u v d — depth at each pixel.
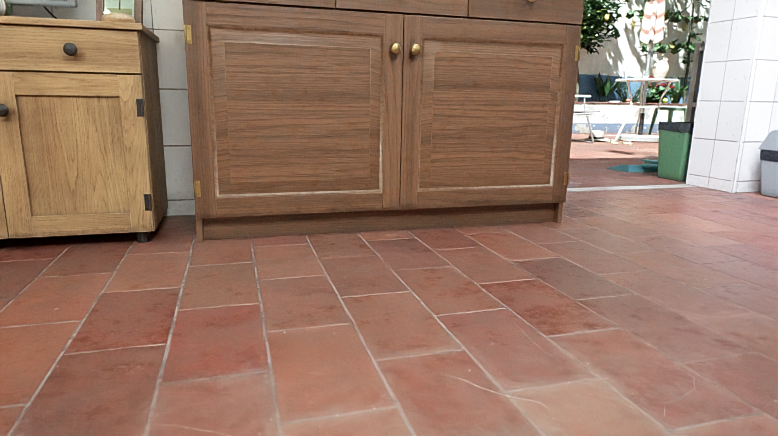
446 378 0.876
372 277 1.361
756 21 2.591
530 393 0.835
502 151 1.857
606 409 0.796
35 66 1.432
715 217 2.160
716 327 1.095
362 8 1.619
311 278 1.345
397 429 0.738
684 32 8.541
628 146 5.589
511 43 1.787
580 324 1.098
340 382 0.857
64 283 1.277
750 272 1.460
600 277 1.395
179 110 1.933
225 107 1.570
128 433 0.719
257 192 1.654
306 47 1.598
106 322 1.065
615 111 7.845
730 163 2.763
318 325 1.069
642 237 1.817
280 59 1.584
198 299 1.194
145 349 0.955
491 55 1.770
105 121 1.515
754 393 0.847
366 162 1.726
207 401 0.797
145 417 0.755
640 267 1.486
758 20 2.582
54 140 1.489
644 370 0.914
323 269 1.421
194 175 1.583
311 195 1.696
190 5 1.485
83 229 1.551
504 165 1.870
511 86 1.814
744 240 1.803
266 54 1.570
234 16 1.523
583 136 7.063
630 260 1.549
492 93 1.800
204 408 0.779
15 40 1.407
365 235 1.775
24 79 1.431
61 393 0.811
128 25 1.463
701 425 0.762
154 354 0.937
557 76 1.863
